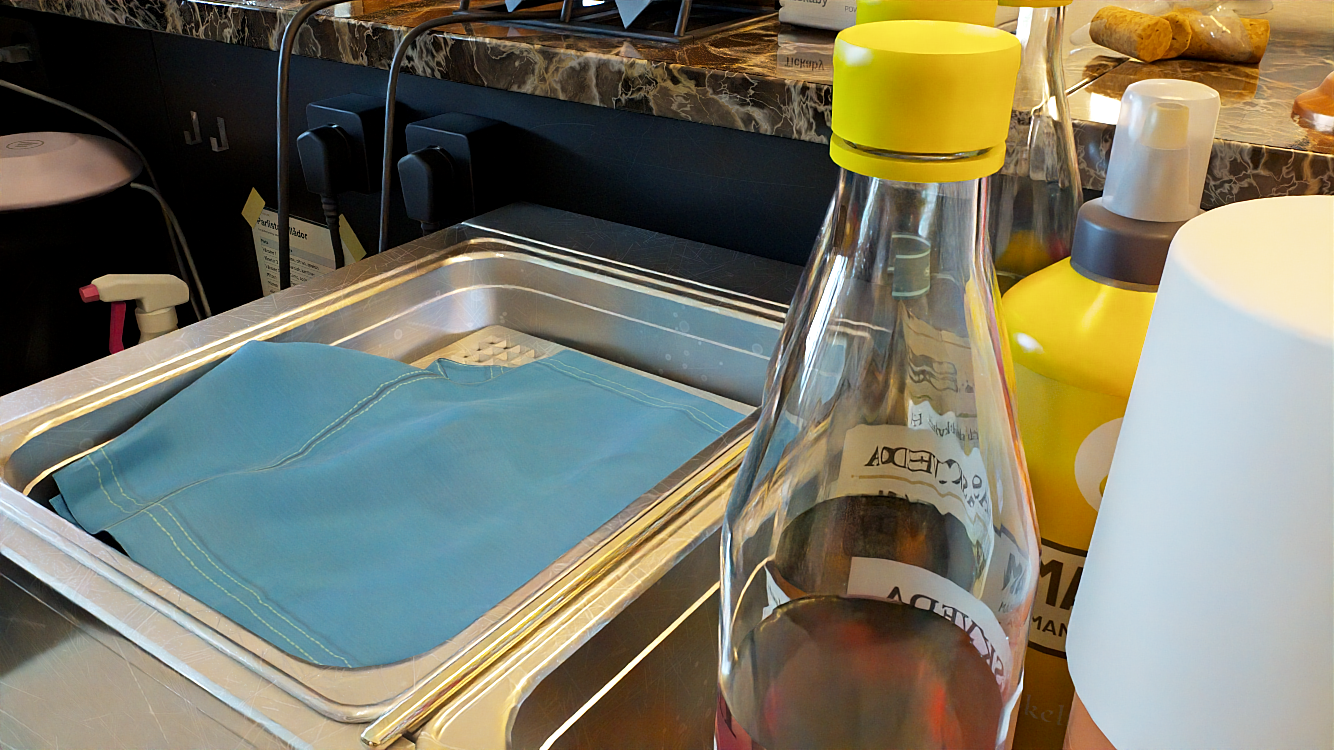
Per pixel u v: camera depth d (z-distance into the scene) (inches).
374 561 17.87
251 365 20.81
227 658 13.51
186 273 44.52
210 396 20.54
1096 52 24.37
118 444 19.32
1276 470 6.54
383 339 24.27
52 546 15.59
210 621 14.07
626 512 16.23
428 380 21.88
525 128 31.27
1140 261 12.84
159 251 44.87
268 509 18.60
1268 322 6.41
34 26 41.16
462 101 32.30
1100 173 19.17
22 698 17.56
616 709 14.74
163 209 43.73
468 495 19.30
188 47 39.03
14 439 18.22
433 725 12.36
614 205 30.45
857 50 7.74
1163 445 7.33
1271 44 25.13
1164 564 7.40
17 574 15.43
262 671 13.18
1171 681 7.49
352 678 13.14
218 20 31.74
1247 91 20.96
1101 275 13.18
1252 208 8.14
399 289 24.45
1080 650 8.57
